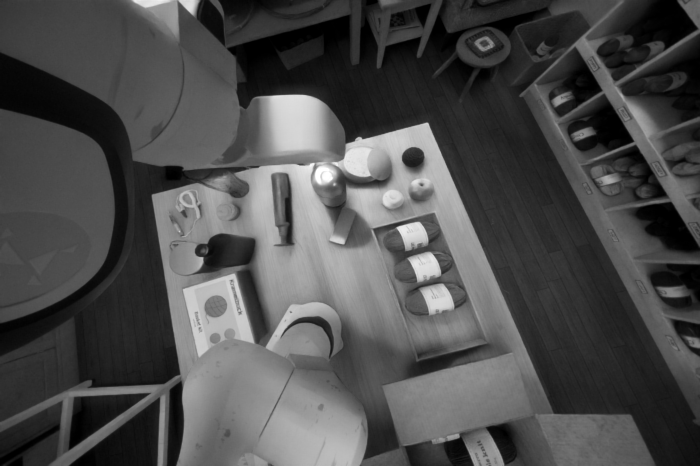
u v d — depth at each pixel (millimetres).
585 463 412
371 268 668
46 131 69
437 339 621
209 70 138
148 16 109
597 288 1327
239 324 580
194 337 581
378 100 1625
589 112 1343
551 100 1406
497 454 506
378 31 1521
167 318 1444
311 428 270
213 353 312
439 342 619
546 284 1347
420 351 618
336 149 212
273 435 266
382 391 610
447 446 541
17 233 68
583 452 414
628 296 1310
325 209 708
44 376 1276
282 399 284
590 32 1102
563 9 1481
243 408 271
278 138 186
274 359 327
